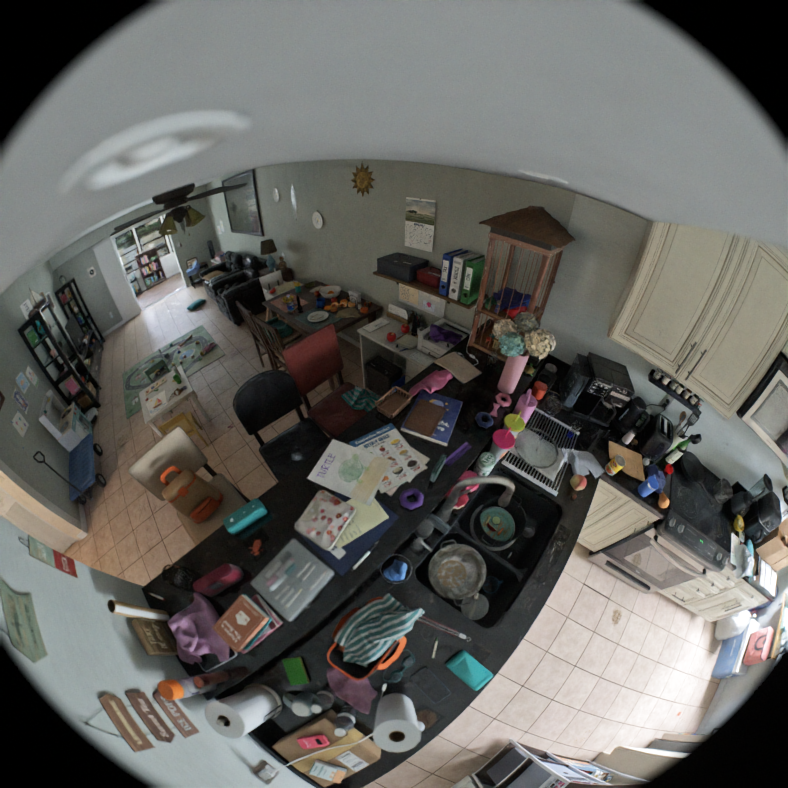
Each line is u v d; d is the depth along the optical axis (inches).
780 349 13.95
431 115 6.08
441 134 9.53
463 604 34.92
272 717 16.62
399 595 33.10
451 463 42.84
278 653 21.66
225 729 9.37
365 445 44.98
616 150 4.36
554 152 8.29
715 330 25.67
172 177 9.73
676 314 31.08
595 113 2.59
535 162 13.66
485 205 56.74
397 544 33.60
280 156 15.41
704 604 29.41
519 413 45.83
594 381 49.29
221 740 8.20
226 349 134.64
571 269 52.03
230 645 19.15
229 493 49.06
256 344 113.64
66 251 87.86
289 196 103.04
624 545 48.15
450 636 28.36
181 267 196.34
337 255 106.30
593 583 56.27
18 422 34.90
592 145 4.97
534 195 47.18
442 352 78.04
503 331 46.12
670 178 4.00
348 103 4.73
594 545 58.28
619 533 49.72
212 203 169.46
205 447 89.84
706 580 29.44
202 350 130.06
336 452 43.80
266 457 56.38
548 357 68.77
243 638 20.21
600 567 59.45
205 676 14.39
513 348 42.61
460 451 44.33
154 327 159.90
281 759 9.78
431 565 40.16
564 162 10.09
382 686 22.81
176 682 11.20
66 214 3.95
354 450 44.16
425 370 58.85
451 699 20.94
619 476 45.48
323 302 102.73
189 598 24.36
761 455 26.21
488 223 43.30
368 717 18.88
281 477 53.10
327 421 64.06
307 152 15.73
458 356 62.22
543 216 40.34
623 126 2.53
